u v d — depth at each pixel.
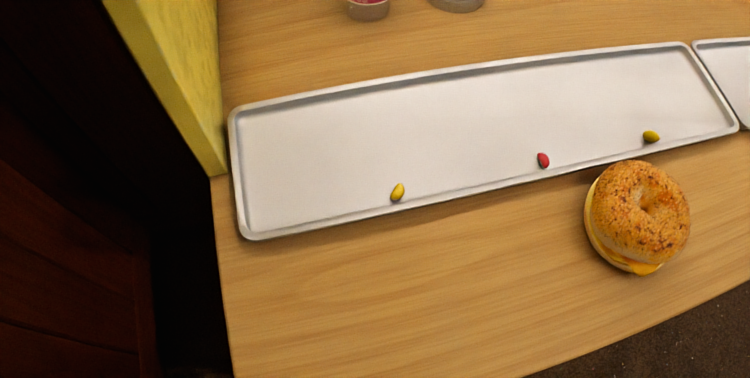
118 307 0.959
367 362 0.335
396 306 0.355
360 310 0.353
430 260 0.372
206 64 0.387
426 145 0.417
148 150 0.908
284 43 0.477
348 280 0.364
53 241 0.748
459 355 0.338
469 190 0.384
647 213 0.365
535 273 0.368
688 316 1.198
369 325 0.348
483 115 0.433
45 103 0.689
